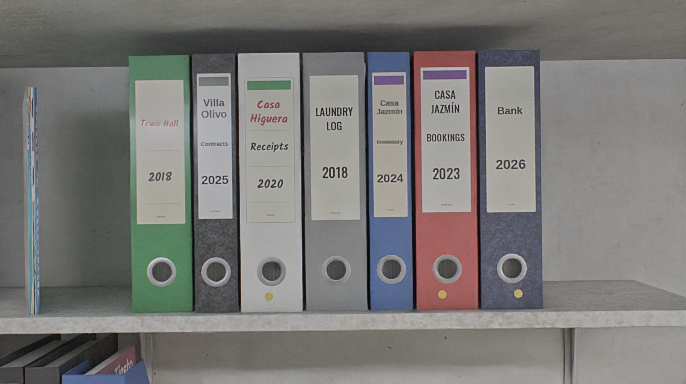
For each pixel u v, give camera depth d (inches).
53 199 51.45
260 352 51.36
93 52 46.00
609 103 51.14
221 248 39.45
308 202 39.51
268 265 40.25
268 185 39.44
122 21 37.71
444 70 39.43
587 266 51.18
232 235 39.44
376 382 51.30
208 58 39.43
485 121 39.39
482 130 39.40
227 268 39.42
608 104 51.14
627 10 36.72
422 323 38.60
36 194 39.66
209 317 38.68
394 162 39.61
